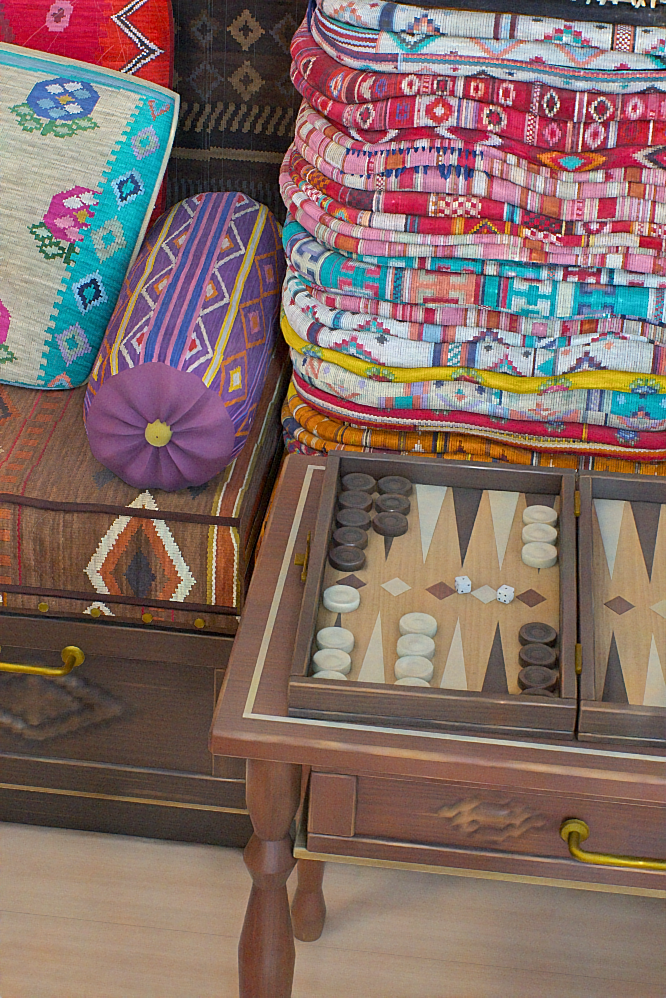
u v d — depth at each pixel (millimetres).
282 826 2078
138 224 2740
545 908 2697
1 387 2723
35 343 2694
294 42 2404
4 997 2534
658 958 2634
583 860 2009
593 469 2529
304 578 2181
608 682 2067
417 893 2710
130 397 2463
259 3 2920
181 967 2586
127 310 2577
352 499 2297
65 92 2737
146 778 2667
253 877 2110
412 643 2090
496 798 2040
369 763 1993
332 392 2518
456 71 2326
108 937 2623
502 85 2326
